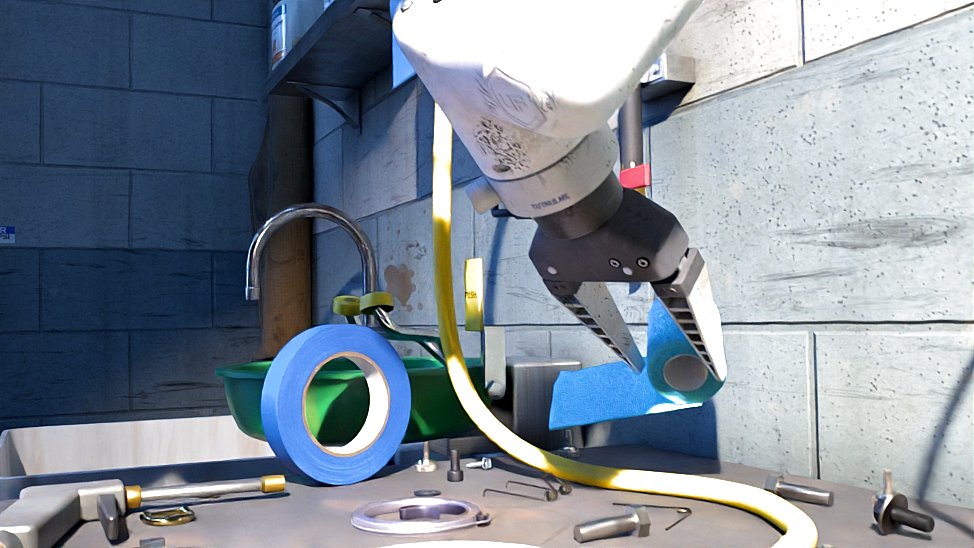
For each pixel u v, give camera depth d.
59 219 2.191
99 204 2.232
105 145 2.245
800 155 0.705
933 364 0.598
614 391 0.676
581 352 0.996
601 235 0.519
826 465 0.680
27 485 1.002
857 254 0.655
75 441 1.523
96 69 2.244
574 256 0.545
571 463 0.677
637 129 0.826
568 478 0.677
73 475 1.023
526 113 0.396
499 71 0.387
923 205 0.605
